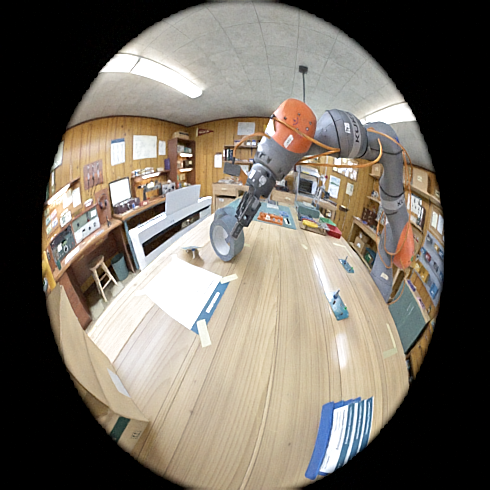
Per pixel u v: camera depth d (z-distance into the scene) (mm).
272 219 717
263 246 472
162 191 2095
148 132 1509
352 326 197
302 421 82
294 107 187
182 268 338
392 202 200
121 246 1299
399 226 195
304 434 62
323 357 161
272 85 986
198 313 235
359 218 2144
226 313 244
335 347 171
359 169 1782
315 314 242
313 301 272
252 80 941
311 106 1188
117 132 852
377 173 1370
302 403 106
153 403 81
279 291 300
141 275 288
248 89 1157
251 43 347
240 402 117
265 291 299
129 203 1322
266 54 470
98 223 882
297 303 270
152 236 985
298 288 309
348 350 156
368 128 150
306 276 348
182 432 63
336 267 389
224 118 2255
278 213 851
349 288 300
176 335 188
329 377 128
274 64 593
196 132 2557
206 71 721
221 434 74
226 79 927
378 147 158
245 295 286
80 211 531
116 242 1353
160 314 214
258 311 253
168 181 2274
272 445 59
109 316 156
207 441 61
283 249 465
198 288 288
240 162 2566
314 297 283
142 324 182
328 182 2235
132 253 1384
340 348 166
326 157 2028
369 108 422
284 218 772
